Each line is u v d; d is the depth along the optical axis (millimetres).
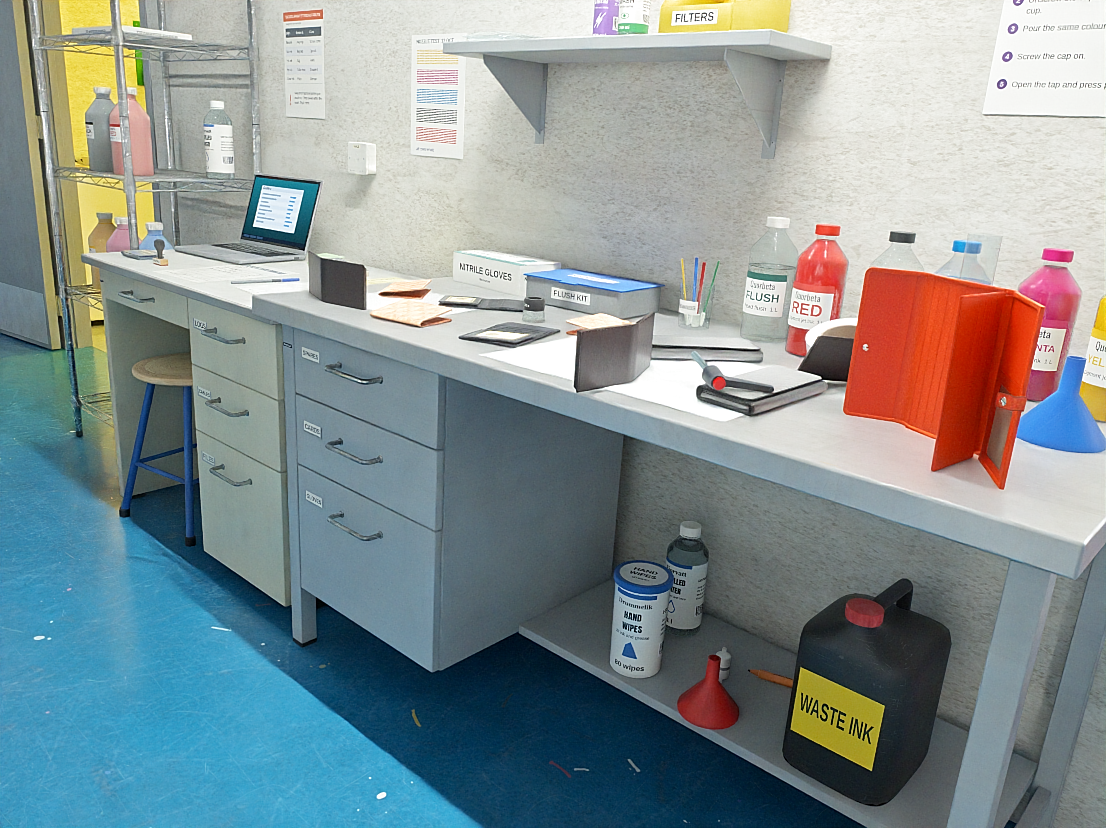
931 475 985
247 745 1686
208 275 2262
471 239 2292
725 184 1767
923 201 1517
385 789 1595
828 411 1208
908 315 1137
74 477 2871
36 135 4082
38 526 2519
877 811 1372
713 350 1446
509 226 2191
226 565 2266
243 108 2911
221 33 2918
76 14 5005
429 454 1560
